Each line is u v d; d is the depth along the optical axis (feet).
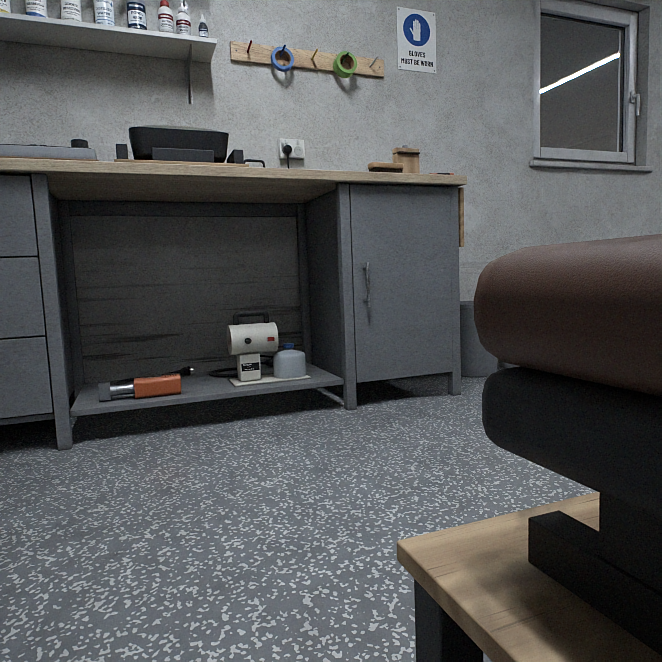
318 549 3.221
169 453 5.142
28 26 6.210
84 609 2.715
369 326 6.516
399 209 6.533
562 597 1.125
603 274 0.859
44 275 5.176
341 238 6.284
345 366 6.458
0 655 2.399
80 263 7.061
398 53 8.481
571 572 1.135
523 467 4.419
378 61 8.312
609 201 10.391
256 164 7.807
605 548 1.056
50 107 6.785
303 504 3.868
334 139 8.216
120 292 7.272
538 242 9.835
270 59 7.696
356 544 3.263
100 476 4.596
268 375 6.845
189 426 6.073
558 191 9.907
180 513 3.798
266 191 6.673
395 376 6.709
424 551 1.332
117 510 3.890
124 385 5.857
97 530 3.585
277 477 4.412
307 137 8.056
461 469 4.429
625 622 1.012
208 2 7.377
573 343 0.919
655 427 0.811
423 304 6.771
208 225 7.628
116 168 5.227
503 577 1.206
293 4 7.810
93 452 5.265
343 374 6.543
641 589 0.973
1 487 4.431
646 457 0.816
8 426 6.388
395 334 6.658
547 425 1.013
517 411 1.093
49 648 2.432
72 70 6.840
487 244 9.422
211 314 7.749
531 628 1.032
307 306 8.005
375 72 8.309
